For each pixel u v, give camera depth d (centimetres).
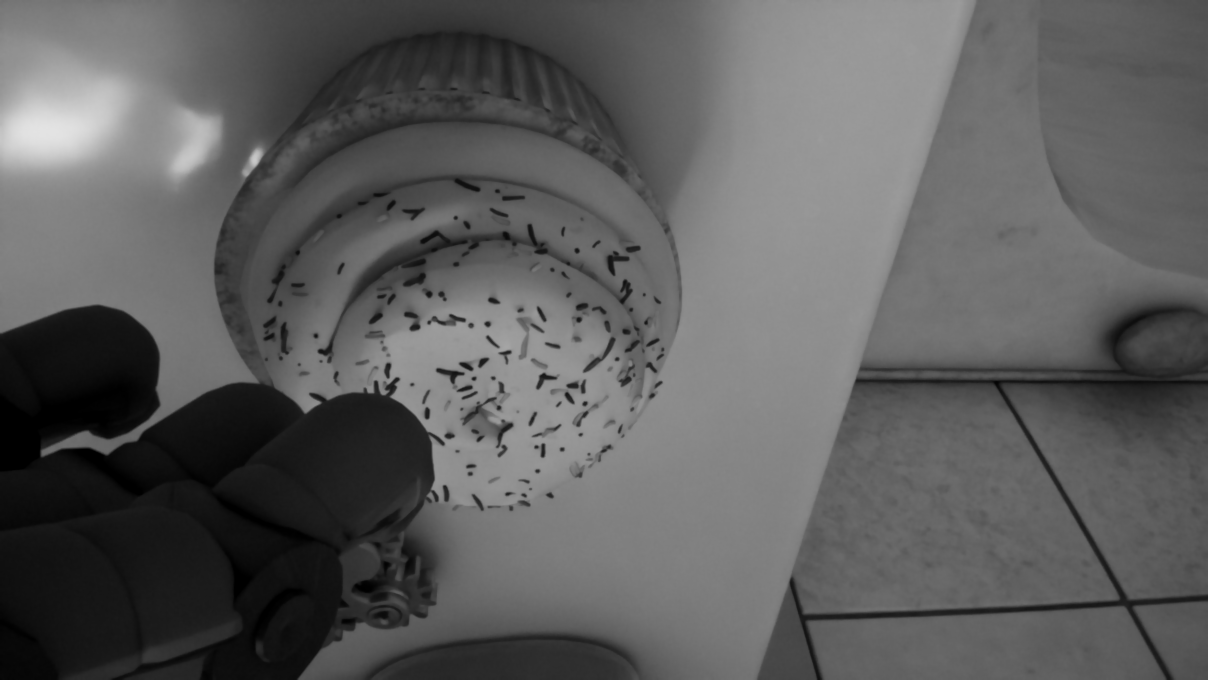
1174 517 45.0
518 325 10.0
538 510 20.1
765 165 15.3
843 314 17.4
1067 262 47.7
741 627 23.5
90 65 13.2
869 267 16.8
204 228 15.0
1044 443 48.5
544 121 11.1
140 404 8.5
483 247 10.0
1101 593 40.9
